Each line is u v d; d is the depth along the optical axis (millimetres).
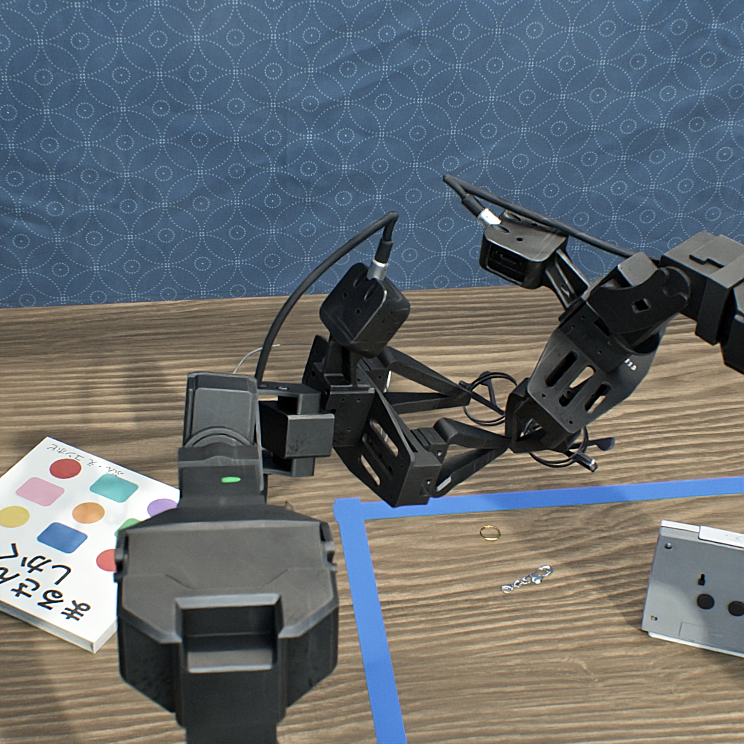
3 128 1556
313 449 1055
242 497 849
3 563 1362
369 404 1085
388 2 1533
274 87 1569
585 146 1657
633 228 1726
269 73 1560
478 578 1390
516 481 1493
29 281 1662
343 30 1544
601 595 1380
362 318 1036
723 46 1610
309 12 1528
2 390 1569
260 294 1711
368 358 1054
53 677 1282
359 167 1636
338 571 1390
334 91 1581
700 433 1560
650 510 1469
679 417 1578
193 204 1635
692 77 1626
